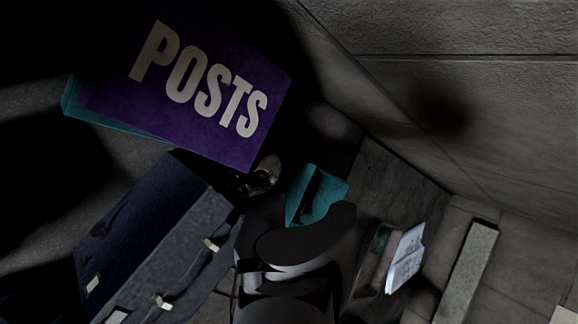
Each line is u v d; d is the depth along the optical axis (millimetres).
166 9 212
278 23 303
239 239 206
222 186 435
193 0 222
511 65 212
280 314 157
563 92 217
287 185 469
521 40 183
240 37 254
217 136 264
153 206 299
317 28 279
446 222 1059
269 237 207
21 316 259
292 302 165
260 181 388
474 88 266
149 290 259
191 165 395
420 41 230
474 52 215
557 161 352
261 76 277
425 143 530
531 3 154
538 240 876
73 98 240
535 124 284
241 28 360
